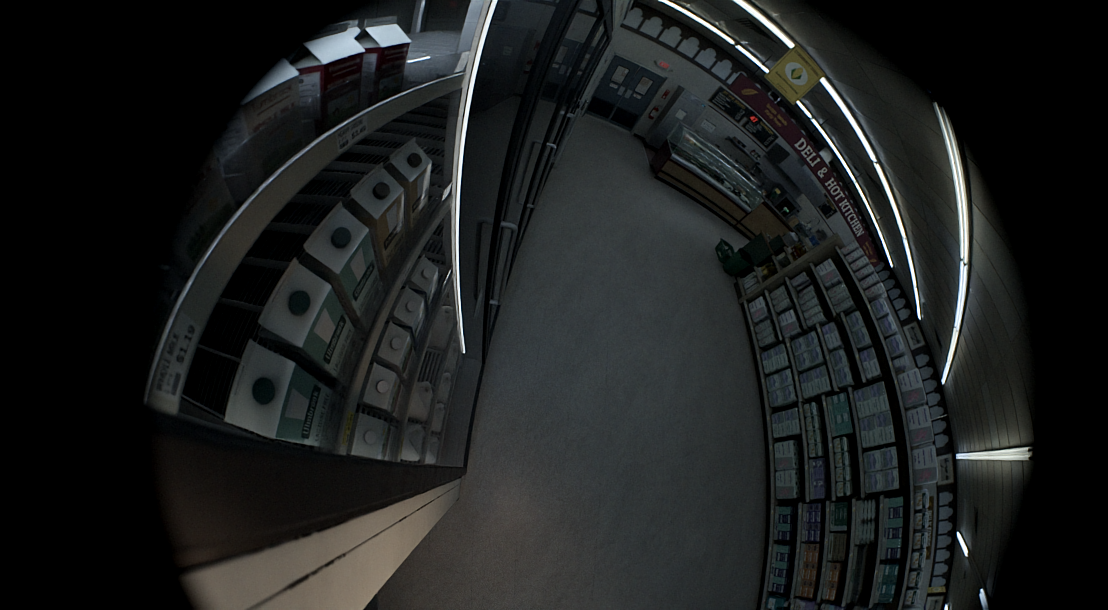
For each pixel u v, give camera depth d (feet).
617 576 5.731
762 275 10.680
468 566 4.546
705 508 7.398
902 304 16.207
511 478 5.552
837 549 5.315
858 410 6.042
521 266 7.271
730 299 11.675
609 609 5.348
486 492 5.239
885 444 5.311
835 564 5.138
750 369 10.543
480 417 5.666
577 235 8.627
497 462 5.535
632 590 5.739
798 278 8.750
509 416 5.946
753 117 8.566
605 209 9.899
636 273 9.179
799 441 9.092
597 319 7.768
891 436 4.651
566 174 9.865
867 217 14.488
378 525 0.889
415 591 3.842
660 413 7.688
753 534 7.999
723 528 7.481
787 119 7.137
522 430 5.975
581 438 6.494
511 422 5.925
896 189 4.670
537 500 5.628
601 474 6.419
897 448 4.803
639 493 6.670
